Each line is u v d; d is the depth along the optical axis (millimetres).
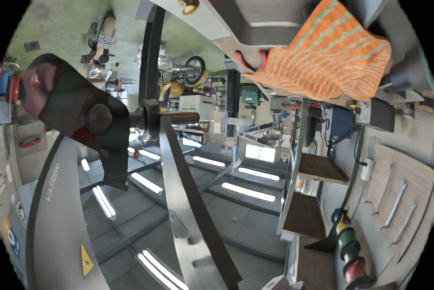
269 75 338
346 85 175
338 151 750
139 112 67
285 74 268
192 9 99
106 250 1143
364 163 348
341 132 526
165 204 2586
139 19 921
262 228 2202
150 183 2834
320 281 336
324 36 83
